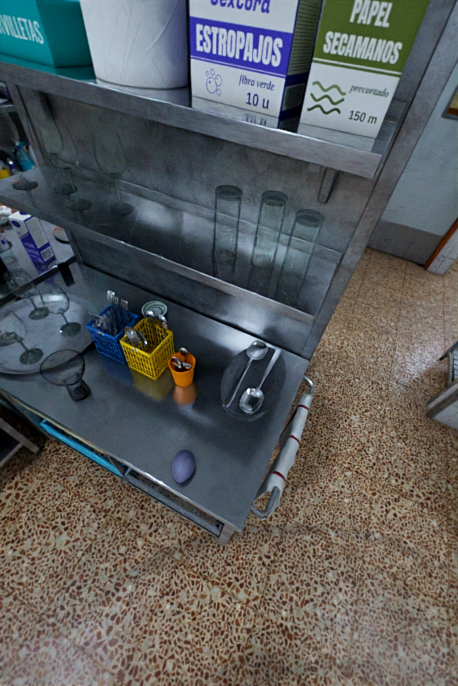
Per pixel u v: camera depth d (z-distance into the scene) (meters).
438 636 1.232
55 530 1.339
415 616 1.267
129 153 0.803
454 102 4.685
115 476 1.513
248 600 1.247
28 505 1.392
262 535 1.407
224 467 0.767
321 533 1.437
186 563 1.308
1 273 1.177
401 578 1.350
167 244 0.722
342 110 0.414
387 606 1.279
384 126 0.484
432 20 0.428
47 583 1.219
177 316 1.116
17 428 1.624
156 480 0.731
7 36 0.542
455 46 0.431
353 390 2.022
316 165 0.439
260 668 1.121
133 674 1.079
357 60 0.374
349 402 1.954
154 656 1.114
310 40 0.428
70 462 1.536
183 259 0.687
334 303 0.832
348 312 2.567
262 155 0.656
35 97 0.788
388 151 0.553
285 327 0.993
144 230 0.754
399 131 0.523
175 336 1.049
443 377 2.182
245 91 0.448
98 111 0.760
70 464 1.529
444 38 0.431
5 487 1.431
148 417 0.837
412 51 0.457
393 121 0.515
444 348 2.389
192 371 0.867
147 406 0.859
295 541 1.404
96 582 1.236
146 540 1.348
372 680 1.129
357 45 0.365
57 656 1.089
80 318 1.052
